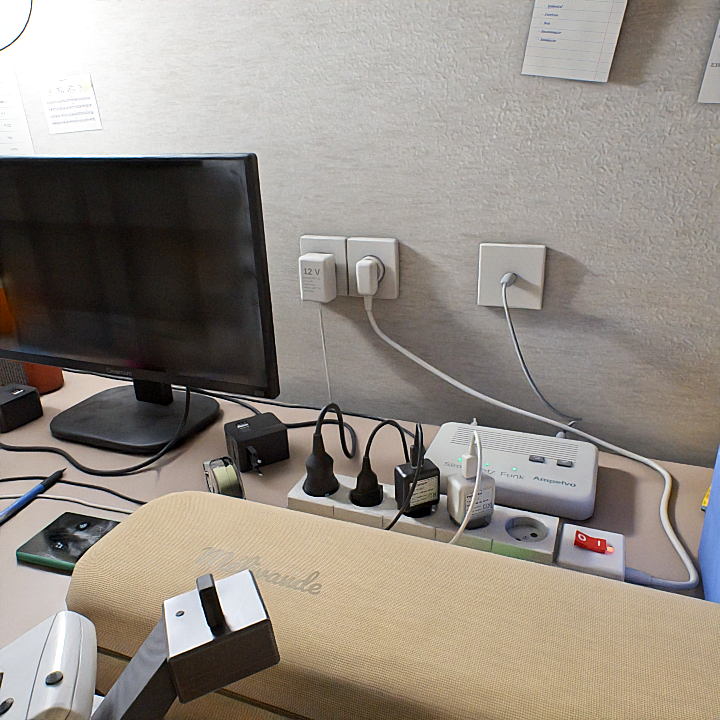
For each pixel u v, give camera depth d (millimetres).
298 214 847
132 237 750
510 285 731
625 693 335
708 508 561
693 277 690
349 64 749
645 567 573
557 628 378
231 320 737
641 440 779
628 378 757
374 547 454
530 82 682
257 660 253
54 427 848
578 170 695
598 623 381
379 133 765
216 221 695
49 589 573
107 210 748
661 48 627
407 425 849
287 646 377
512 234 747
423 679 350
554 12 643
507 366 811
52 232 795
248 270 704
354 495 616
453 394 856
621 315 733
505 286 719
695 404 738
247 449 738
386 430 838
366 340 877
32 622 536
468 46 692
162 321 779
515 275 755
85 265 794
